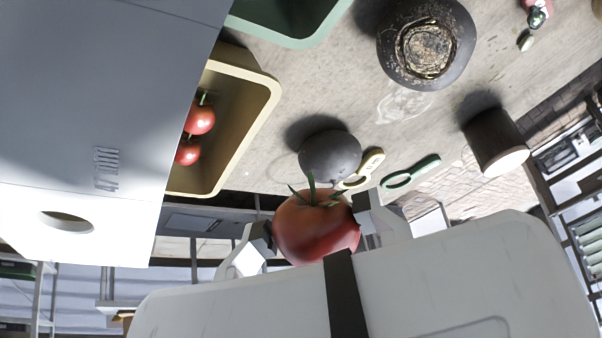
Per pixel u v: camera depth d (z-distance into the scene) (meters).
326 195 0.157
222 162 0.322
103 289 1.270
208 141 0.354
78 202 0.147
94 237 0.199
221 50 0.219
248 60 0.230
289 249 0.143
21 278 1.320
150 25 0.071
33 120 0.086
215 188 0.349
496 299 0.071
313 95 0.324
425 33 0.202
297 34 0.188
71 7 0.058
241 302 0.110
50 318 1.405
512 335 0.061
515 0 0.231
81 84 0.080
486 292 0.074
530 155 2.555
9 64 0.063
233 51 0.228
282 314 0.098
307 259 0.140
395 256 0.099
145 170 0.134
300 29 0.189
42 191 0.128
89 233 0.191
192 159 0.322
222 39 0.235
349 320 0.081
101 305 1.209
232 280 0.123
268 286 0.111
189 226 2.089
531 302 0.064
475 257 0.084
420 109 0.381
